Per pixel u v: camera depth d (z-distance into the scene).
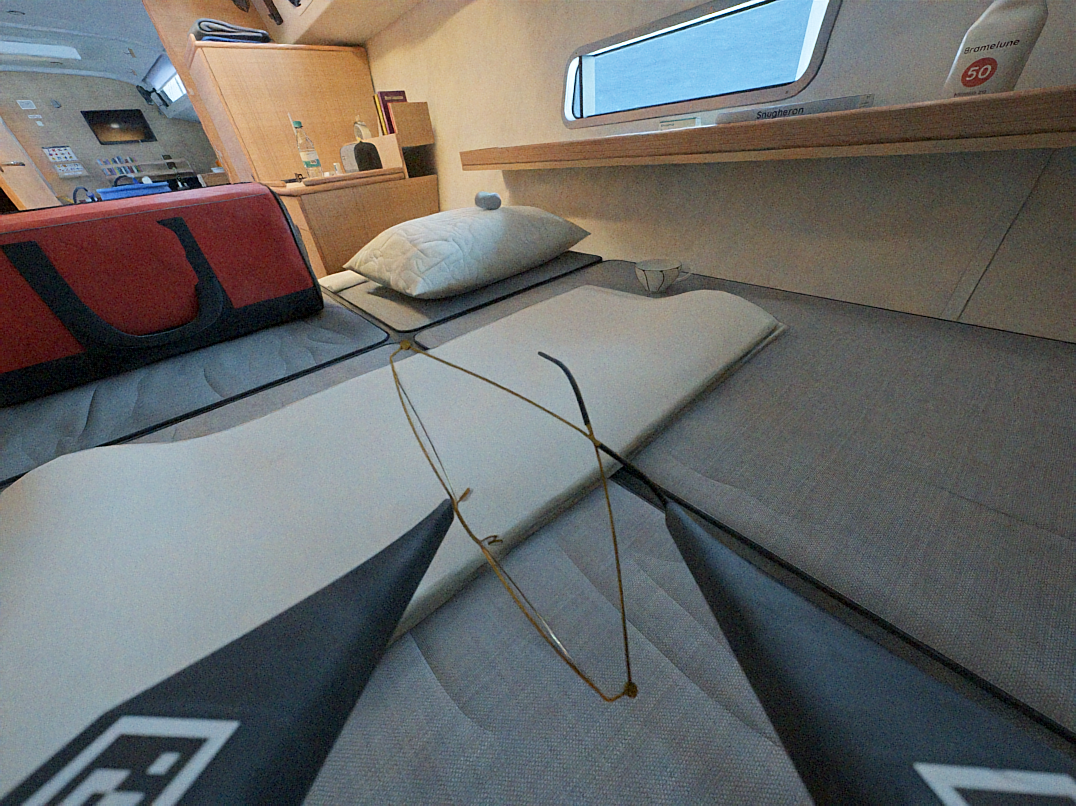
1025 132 0.477
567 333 0.704
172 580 0.318
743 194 0.876
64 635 0.270
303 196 1.586
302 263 0.849
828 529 0.339
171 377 0.731
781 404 0.481
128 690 0.244
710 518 0.368
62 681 0.244
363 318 0.928
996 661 0.255
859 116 0.579
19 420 0.657
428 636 0.294
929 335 0.586
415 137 1.769
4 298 0.613
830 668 0.066
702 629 0.283
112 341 0.697
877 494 0.360
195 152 5.293
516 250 0.987
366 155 1.696
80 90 4.536
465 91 1.579
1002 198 0.599
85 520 0.377
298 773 0.059
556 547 0.349
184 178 5.266
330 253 1.724
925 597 0.288
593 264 1.129
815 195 0.775
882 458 0.393
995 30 0.502
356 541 0.335
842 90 0.708
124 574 0.324
